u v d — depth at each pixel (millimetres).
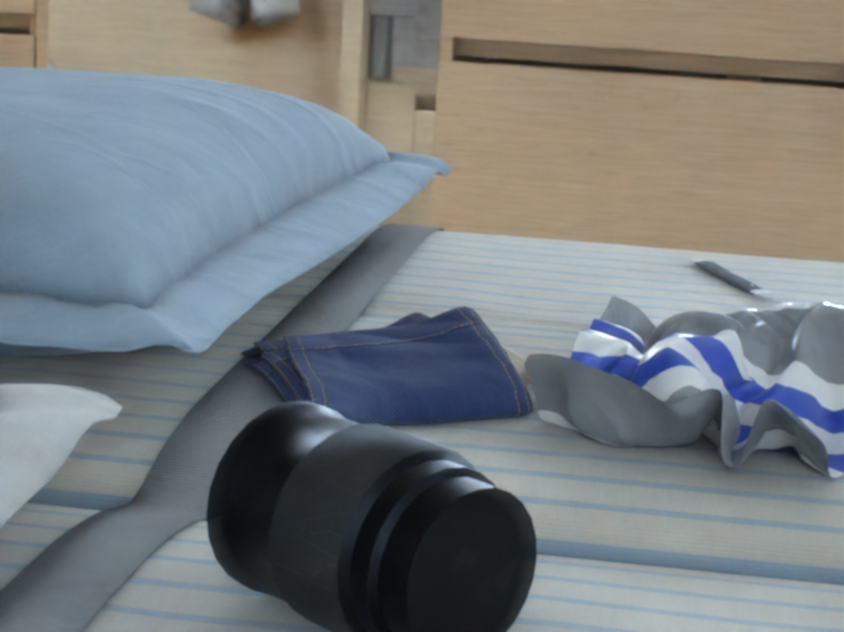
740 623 749
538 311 1240
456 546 665
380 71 2798
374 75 2801
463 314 1044
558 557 829
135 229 993
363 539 665
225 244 1097
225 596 744
